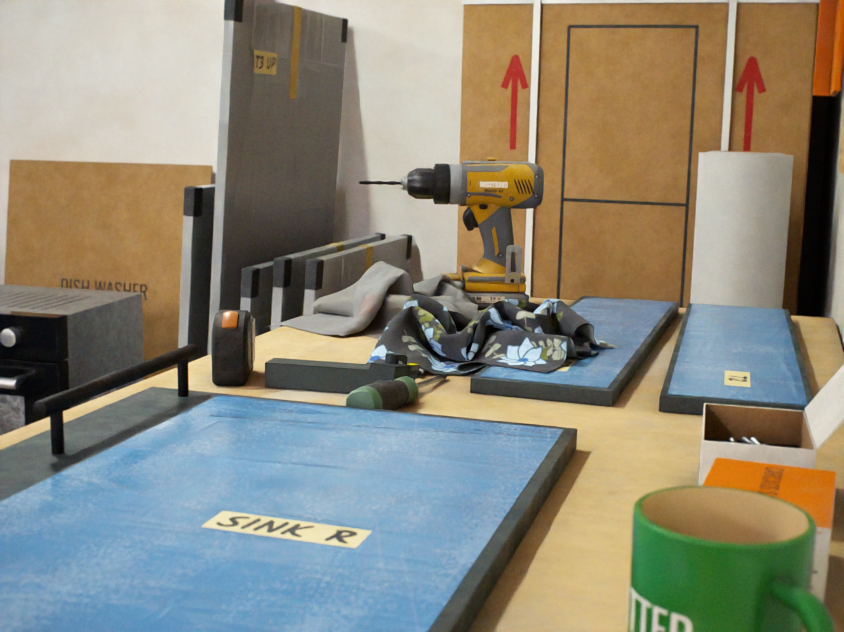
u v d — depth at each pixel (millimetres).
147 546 638
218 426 894
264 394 1079
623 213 1986
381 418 930
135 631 530
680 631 465
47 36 3018
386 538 660
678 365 1174
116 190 2981
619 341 1300
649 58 1929
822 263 2192
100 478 757
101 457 804
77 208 3021
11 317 2329
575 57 1969
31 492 725
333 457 818
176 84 2919
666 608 468
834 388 797
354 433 883
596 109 1972
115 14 2943
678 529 525
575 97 1980
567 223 2020
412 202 2767
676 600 464
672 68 1920
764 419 843
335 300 1526
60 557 618
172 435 865
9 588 574
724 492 523
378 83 2746
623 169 1973
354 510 707
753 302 1737
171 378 1137
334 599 573
